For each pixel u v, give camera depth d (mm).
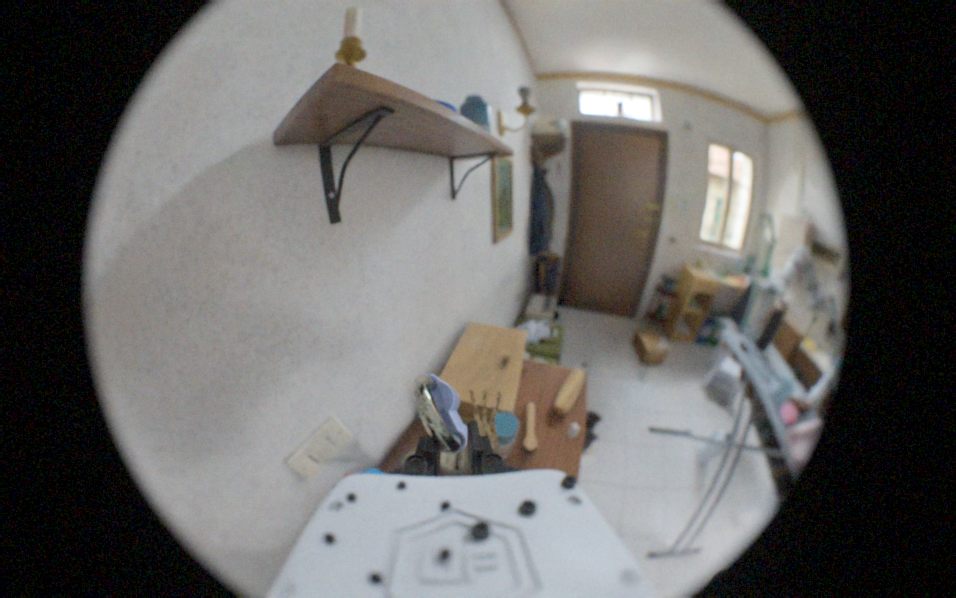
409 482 57
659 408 1029
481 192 668
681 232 1446
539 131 1268
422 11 218
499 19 532
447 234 521
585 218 1918
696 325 1447
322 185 216
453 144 323
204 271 108
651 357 1391
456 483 58
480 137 284
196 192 84
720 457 472
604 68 1062
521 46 902
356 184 263
